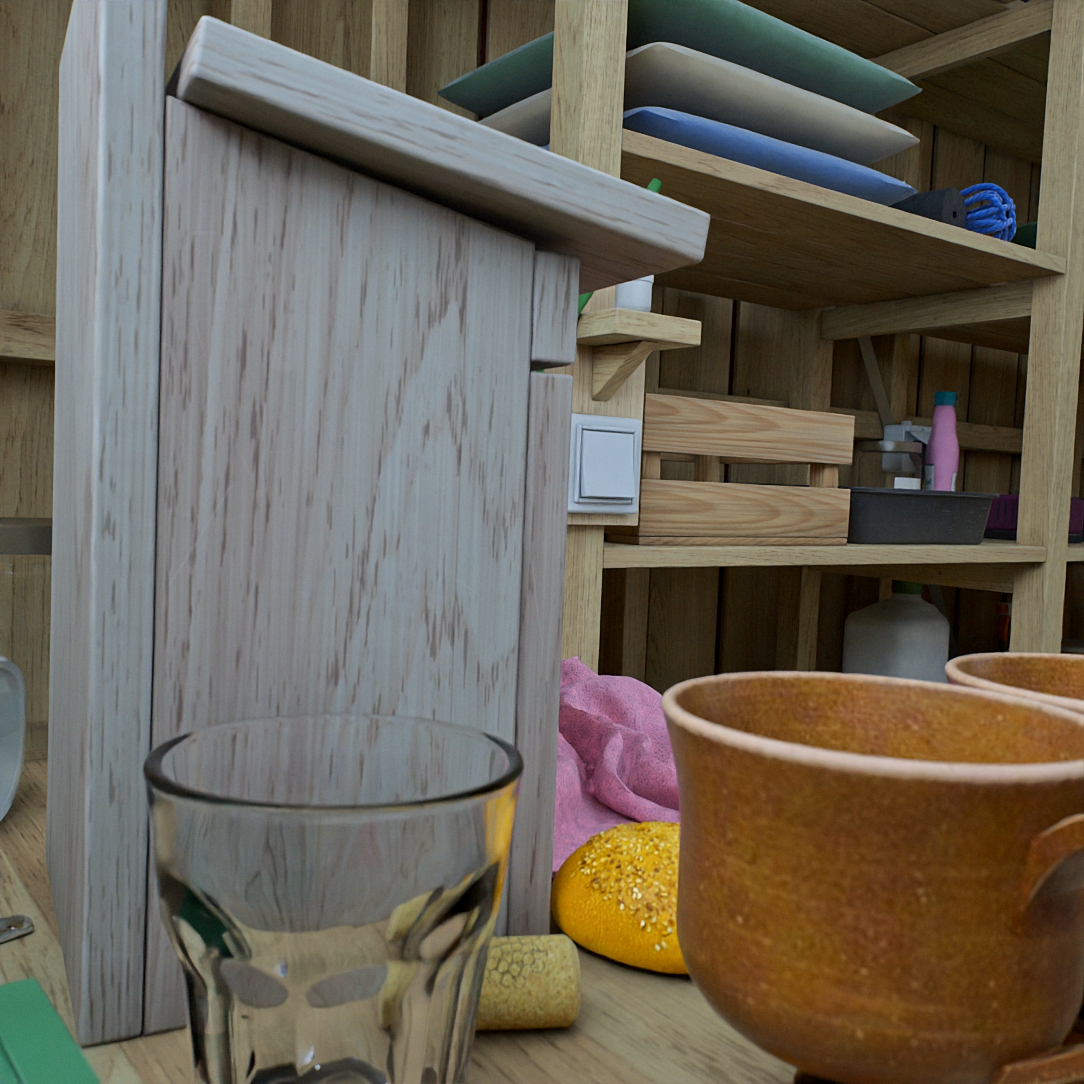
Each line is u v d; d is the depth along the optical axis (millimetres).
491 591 328
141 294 276
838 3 1423
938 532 1291
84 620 287
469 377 320
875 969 196
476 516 324
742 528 1070
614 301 872
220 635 291
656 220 326
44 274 1128
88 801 279
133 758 283
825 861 198
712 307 1691
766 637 1814
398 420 311
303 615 301
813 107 1090
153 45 274
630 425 913
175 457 283
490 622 329
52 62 1120
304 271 295
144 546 280
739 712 269
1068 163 1342
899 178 1845
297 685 302
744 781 205
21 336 1057
